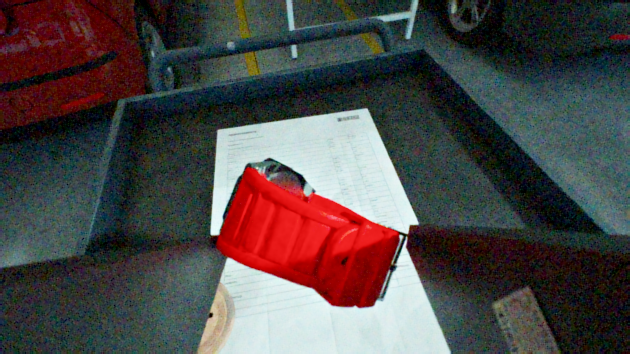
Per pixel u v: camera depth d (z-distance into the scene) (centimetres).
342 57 216.0
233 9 279.2
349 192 35.1
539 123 163.1
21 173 155.9
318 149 39.8
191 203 35.1
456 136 40.3
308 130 42.3
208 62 219.6
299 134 41.8
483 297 5.6
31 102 118.1
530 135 157.5
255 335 25.8
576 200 29.1
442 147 39.1
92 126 178.0
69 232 131.7
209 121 44.5
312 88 48.8
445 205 33.4
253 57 221.4
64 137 172.7
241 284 28.7
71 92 121.6
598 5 132.6
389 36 51.3
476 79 191.7
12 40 104.1
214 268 9.0
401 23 246.2
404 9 263.2
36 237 130.8
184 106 45.9
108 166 35.0
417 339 25.1
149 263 5.6
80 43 113.0
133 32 134.0
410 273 28.7
